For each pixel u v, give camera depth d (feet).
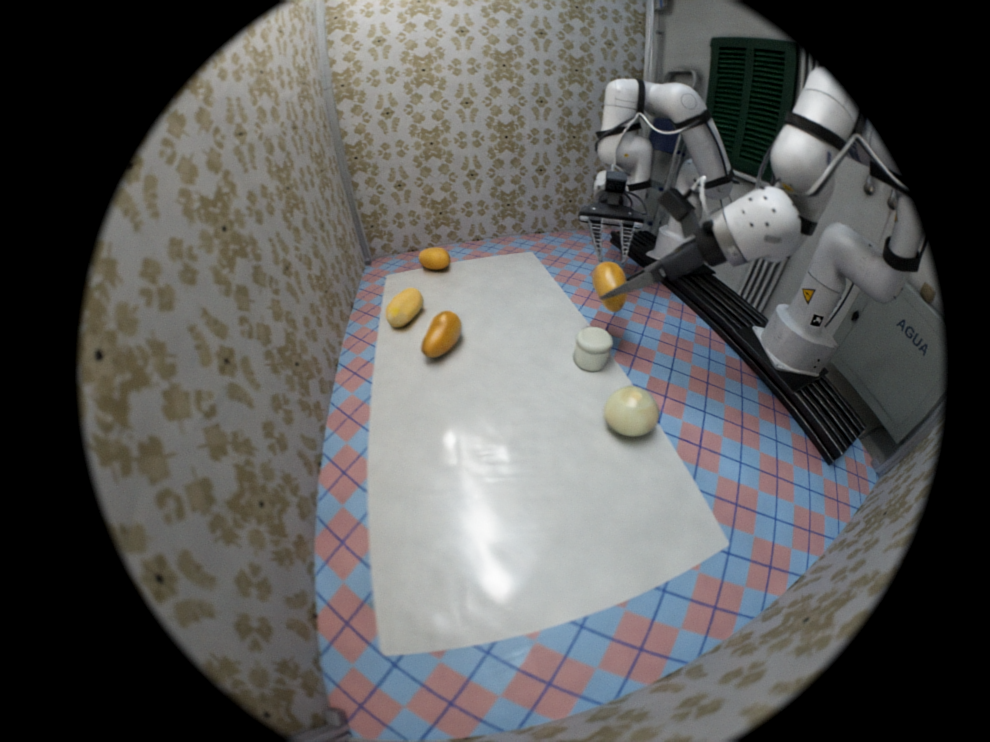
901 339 1.511
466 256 2.769
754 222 0.815
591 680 0.653
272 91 0.843
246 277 0.875
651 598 0.840
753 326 1.681
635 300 2.169
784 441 1.235
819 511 0.925
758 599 0.740
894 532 0.365
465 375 1.649
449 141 2.254
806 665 0.233
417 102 1.919
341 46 1.325
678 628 0.741
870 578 0.310
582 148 2.558
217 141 0.573
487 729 0.533
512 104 2.121
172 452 0.439
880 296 0.737
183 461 0.470
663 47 3.520
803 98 0.486
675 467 1.210
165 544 0.319
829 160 0.528
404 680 0.649
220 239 0.703
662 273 1.128
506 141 2.374
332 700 0.537
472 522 1.087
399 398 1.541
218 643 0.312
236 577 0.505
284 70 0.886
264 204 0.983
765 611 0.679
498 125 2.245
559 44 1.733
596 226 1.794
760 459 1.185
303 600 0.747
